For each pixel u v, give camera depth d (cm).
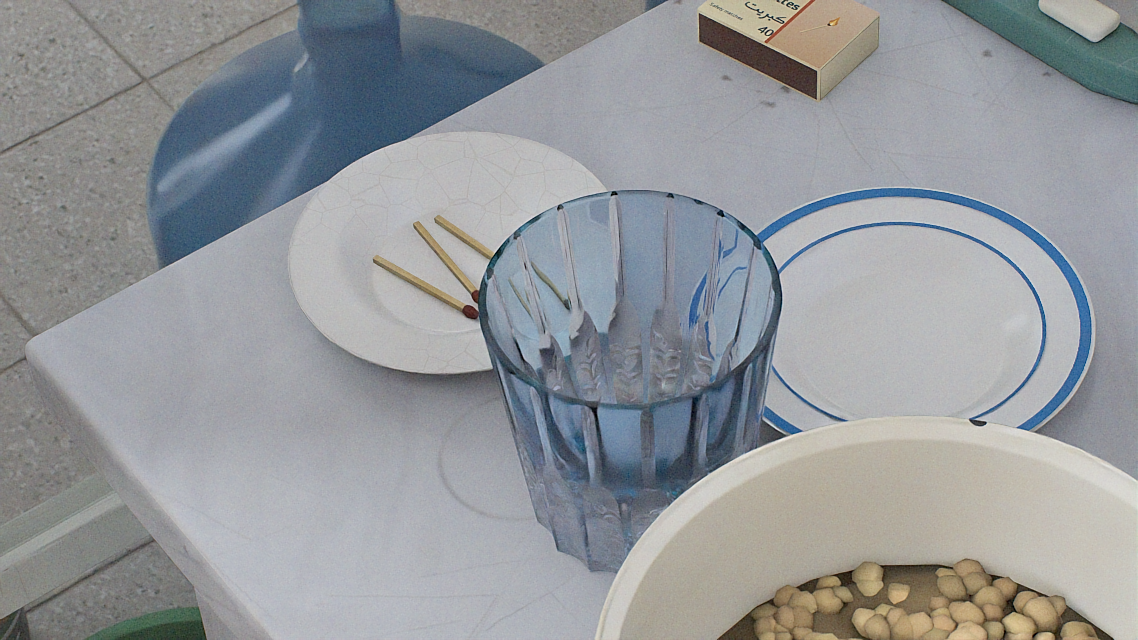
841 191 95.0
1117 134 96.1
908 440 77.5
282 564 85.4
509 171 94.6
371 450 88.3
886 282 91.6
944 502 78.8
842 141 96.6
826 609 78.2
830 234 91.8
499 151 95.2
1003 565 79.2
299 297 91.1
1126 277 91.6
